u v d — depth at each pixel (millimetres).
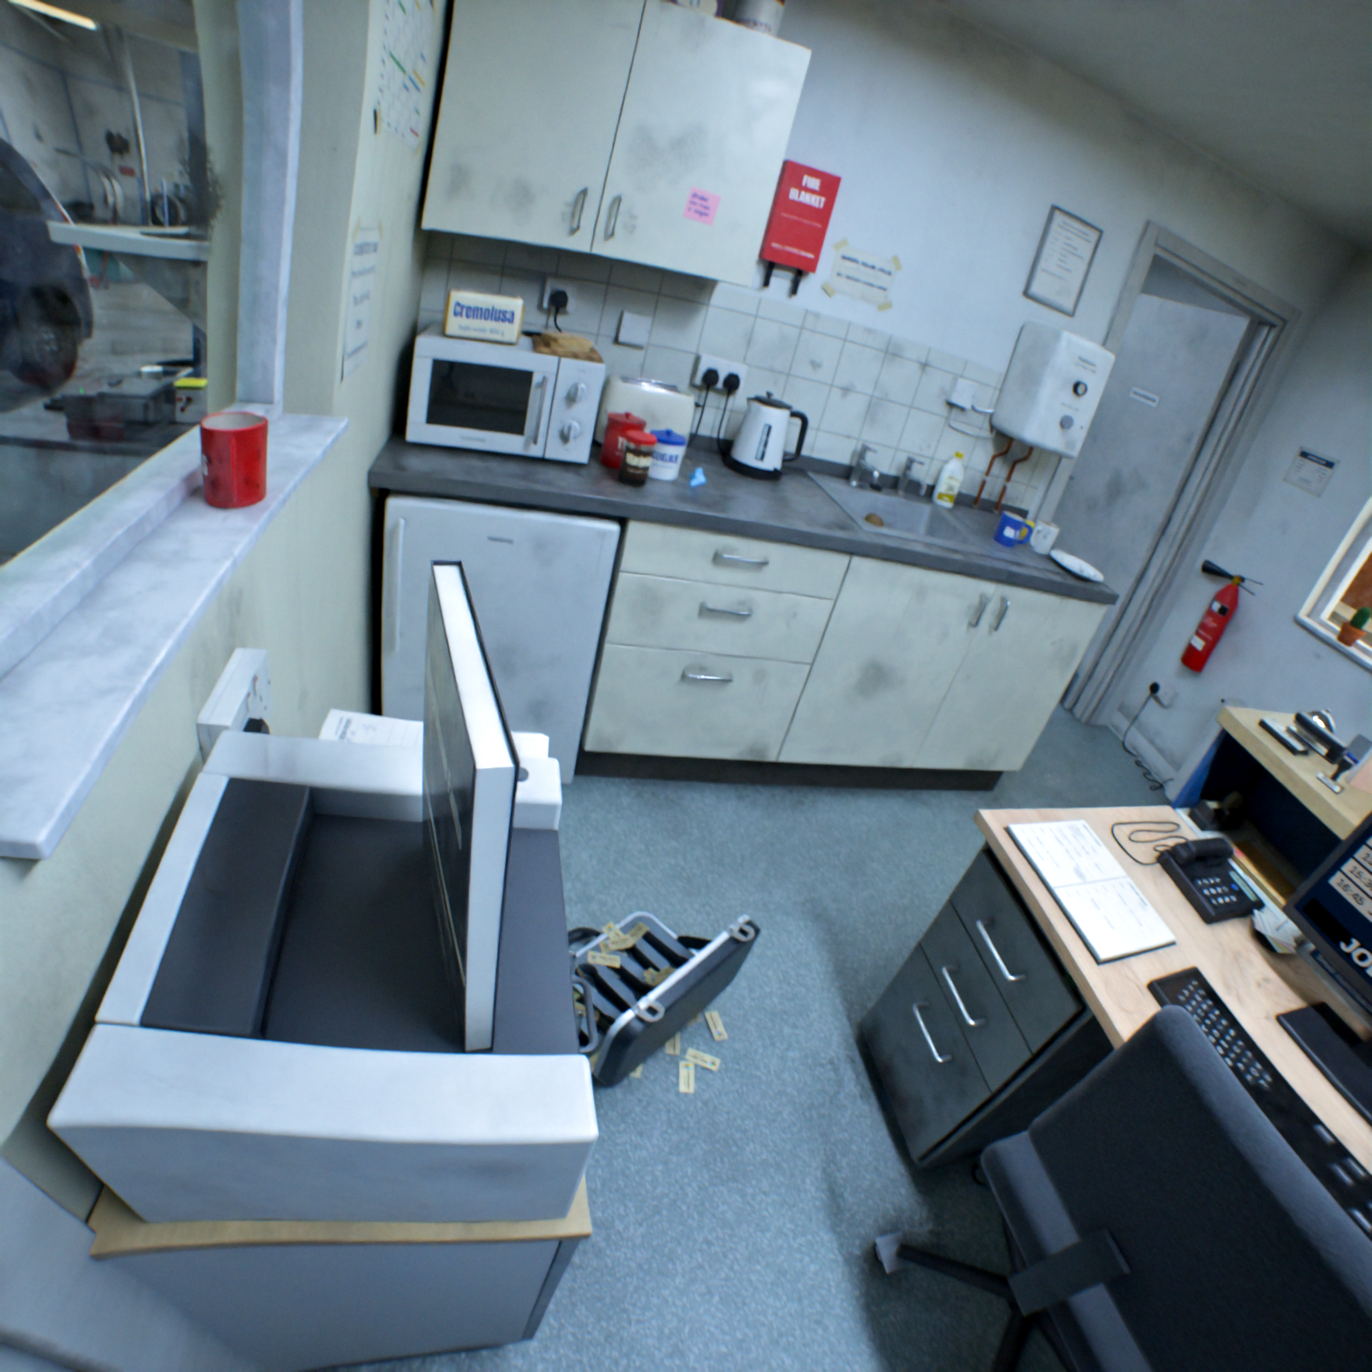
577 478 1705
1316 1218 498
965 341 2150
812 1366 965
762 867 2046
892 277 1996
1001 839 1198
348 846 586
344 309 1016
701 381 2046
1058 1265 722
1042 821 1271
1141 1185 648
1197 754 2643
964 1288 1110
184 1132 331
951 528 2229
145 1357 465
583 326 1928
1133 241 2012
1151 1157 644
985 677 2207
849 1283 1097
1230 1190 558
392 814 626
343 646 1446
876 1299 1076
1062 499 3470
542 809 655
